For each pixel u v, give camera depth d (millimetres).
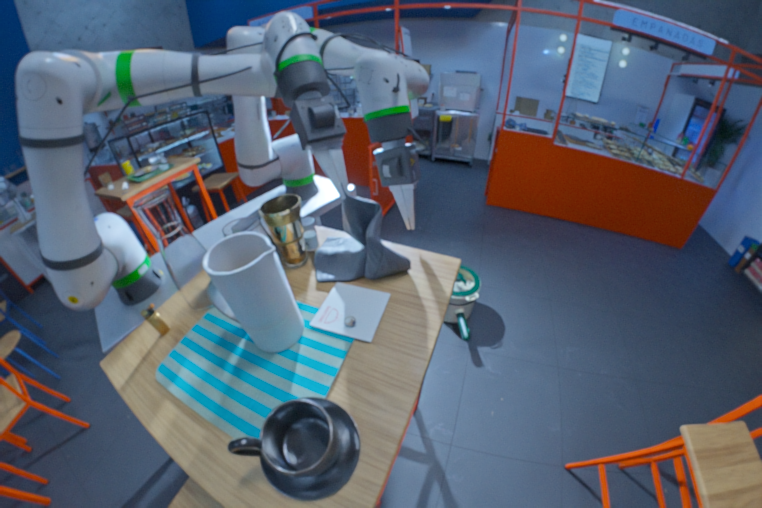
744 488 262
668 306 1669
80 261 313
